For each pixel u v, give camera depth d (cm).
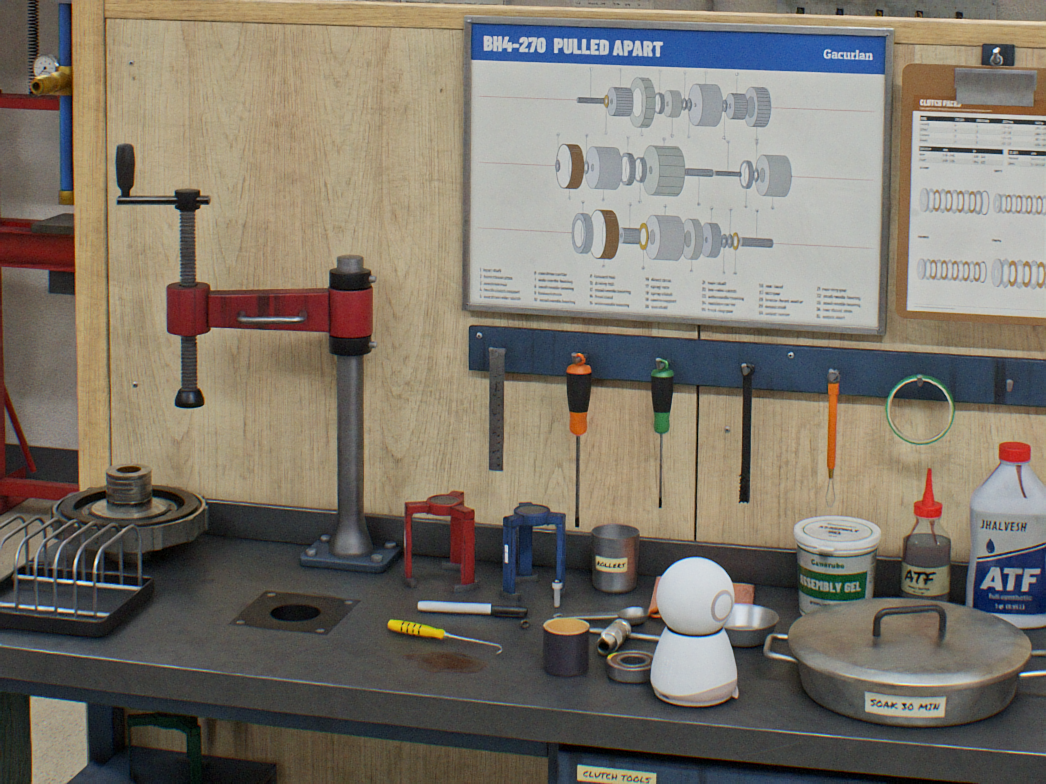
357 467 284.3
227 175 292.6
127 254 296.8
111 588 268.5
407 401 289.8
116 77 294.9
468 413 288.0
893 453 276.0
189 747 294.7
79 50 295.6
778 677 247.4
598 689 243.1
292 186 290.7
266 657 250.8
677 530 283.2
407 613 266.7
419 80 285.5
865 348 275.7
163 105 293.7
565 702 239.1
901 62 271.6
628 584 275.6
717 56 275.3
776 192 275.2
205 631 258.7
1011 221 265.2
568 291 282.3
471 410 287.9
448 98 284.8
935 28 270.1
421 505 276.7
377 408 290.8
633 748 235.7
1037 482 263.3
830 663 235.8
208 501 295.3
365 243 289.1
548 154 281.2
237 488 296.3
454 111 284.8
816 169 273.8
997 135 264.7
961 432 273.9
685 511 282.7
